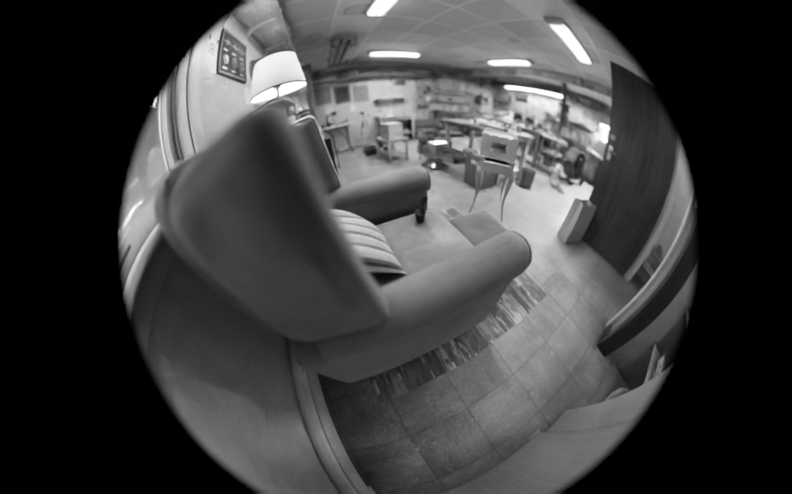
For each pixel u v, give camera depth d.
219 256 0.130
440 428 0.523
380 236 0.724
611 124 0.584
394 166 2.855
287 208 0.132
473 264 0.436
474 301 0.432
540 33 0.633
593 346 0.617
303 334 0.270
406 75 3.494
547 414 0.435
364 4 0.599
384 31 1.377
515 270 0.464
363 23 1.041
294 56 0.347
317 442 0.326
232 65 0.246
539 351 0.731
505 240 0.492
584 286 0.977
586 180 2.887
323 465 0.240
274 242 0.142
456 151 2.101
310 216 0.153
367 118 4.128
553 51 0.911
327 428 0.419
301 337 0.280
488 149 1.277
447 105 4.704
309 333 0.272
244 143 0.085
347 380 0.534
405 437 0.495
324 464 0.246
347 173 2.777
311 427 0.375
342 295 0.222
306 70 1.347
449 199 1.954
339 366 0.395
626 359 0.343
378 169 2.790
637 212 0.645
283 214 0.132
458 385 0.684
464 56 2.509
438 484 0.260
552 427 0.342
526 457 0.230
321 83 2.880
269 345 0.509
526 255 0.476
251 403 0.229
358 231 0.631
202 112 0.204
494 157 1.289
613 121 0.545
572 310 0.863
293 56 0.341
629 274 0.833
